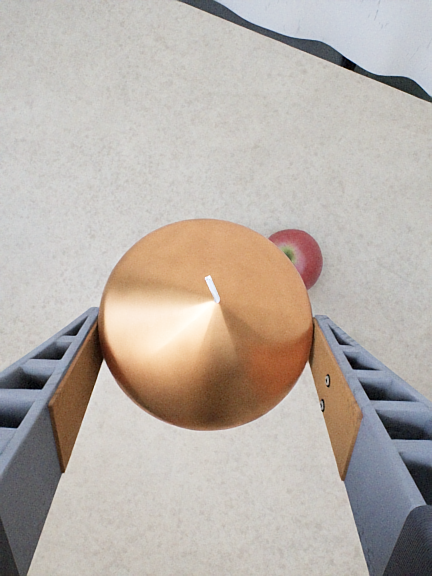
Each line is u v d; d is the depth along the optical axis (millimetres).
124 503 465
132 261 129
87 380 120
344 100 481
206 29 499
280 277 131
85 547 464
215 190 484
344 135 478
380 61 458
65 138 502
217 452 462
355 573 442
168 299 118
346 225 470
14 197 501
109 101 501
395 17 394
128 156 494
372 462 88
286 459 456
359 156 475
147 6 507
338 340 128
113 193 492
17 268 494
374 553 85
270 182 480
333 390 113
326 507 449
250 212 479
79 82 506
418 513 70
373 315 460
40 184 500
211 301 112
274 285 128
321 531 448
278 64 490
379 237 466
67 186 497
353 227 469
